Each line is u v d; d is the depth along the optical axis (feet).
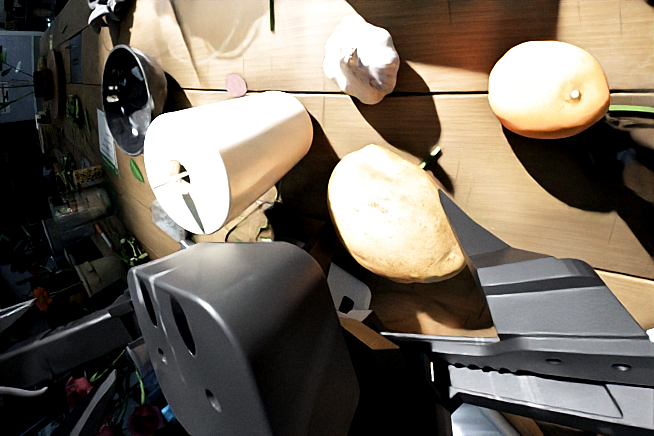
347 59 0.368
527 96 0.196
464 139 0.354
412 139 0.446
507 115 0.235
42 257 6.126
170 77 1.096
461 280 0.299
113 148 1.636
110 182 1.796
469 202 0.327
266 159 0.406
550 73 0.166
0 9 17.877
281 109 0.543
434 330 0.308
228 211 0.323
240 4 0.802
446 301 0.310
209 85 0.922
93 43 1.855
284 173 0.488
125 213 1.645
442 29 0.391
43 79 2.854
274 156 0.429
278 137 0.460
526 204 0.234
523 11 0.254
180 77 1.044
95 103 1.877
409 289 0.387
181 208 0.403
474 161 0.332
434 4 0.399
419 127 0.435
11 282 7.396
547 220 0.197
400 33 0.465
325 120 0.613
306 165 0.652
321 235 0.411
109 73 1.225
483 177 0.312
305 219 0.646
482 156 0.320
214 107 0.459
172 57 1.079
